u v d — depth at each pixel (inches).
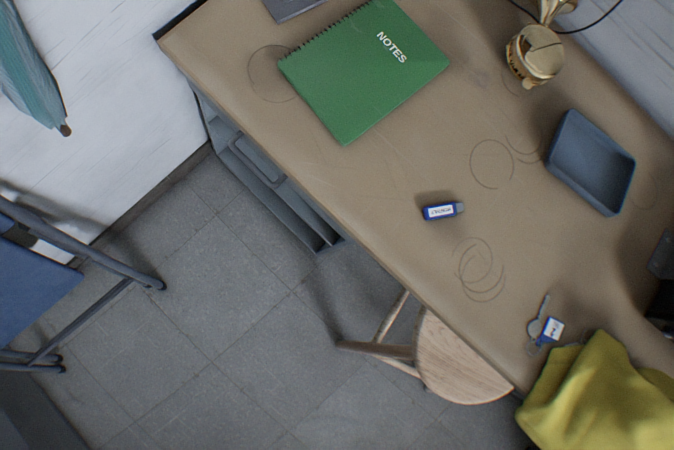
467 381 28.33
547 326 19.82
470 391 27.94
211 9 28.07
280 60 26.10
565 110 24.98
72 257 45.63
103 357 44.84
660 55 21.76
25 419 35.10
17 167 26.36
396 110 25.29
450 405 41.40
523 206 22.80
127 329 46.27
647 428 16.23
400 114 25.19
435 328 30.31
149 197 49.13
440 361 29.20
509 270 21.42
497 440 39.22
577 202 22.64
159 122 37.93
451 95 25.57
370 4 27.50
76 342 45.45
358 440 40.44
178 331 46.25
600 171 23.13
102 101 28.86
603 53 25.69
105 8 22.72
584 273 20.92
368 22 27.00
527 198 22.96
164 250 49.95
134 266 49.20
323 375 43.92
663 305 18.90
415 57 26.05
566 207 22.58
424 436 40.09
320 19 27.66
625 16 22.51
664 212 21.94
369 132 24.82
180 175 51.75
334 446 40.28
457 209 22.70
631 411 16.57
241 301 47.59
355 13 27.26
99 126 30.82
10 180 26.68
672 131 23.84
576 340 19.44
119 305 47.37
